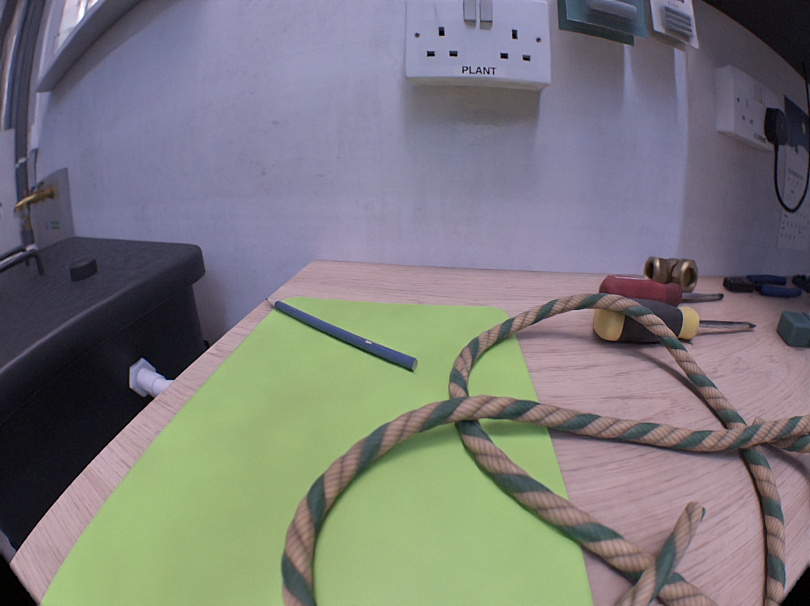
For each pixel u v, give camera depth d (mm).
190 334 334
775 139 182
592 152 301
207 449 113
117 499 66
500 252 348
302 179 362
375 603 61
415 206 350
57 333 132
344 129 339
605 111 286
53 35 360
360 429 140
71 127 419
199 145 372
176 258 304
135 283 234
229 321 443
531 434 132
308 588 59
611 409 140
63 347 136
